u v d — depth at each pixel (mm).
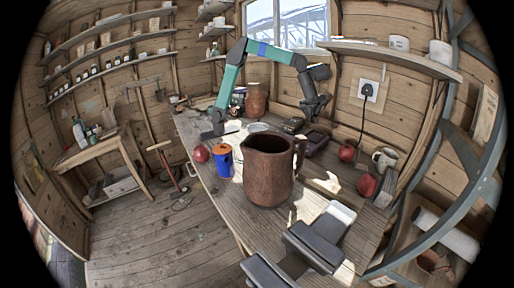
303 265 158
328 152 550
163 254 744
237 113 892
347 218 207
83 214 615
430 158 260
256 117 887
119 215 933
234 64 502
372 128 521
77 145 655
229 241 954
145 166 1438
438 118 239
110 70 738
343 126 588
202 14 1014
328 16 463
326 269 121
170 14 968
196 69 1527
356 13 365
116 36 730
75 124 618
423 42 193
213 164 501
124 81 1024
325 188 362
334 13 414
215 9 950
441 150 241
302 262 163
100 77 780
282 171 272
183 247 848
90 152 657
